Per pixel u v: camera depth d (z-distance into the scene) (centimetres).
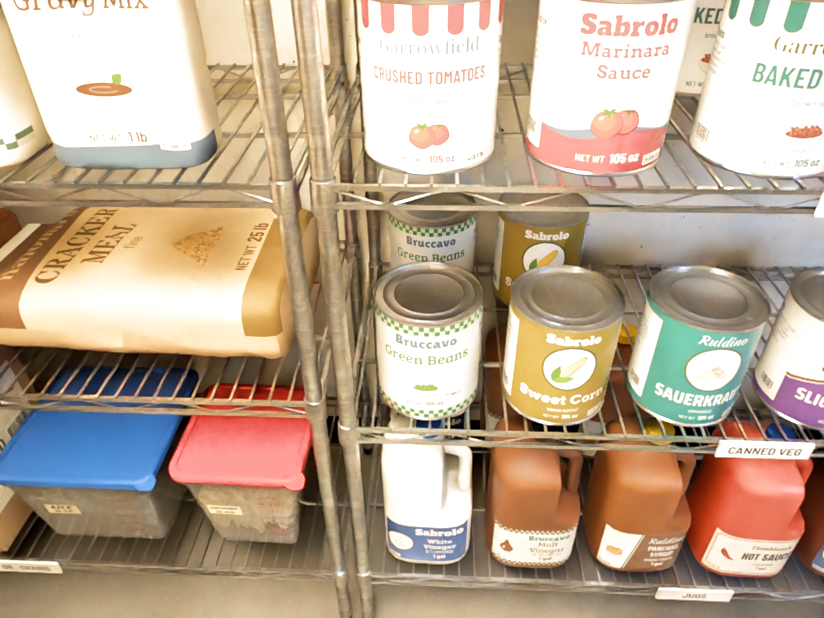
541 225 103.2
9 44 70.7
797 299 85.8
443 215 107.4
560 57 64.3
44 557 140.4
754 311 84.5
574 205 69.3
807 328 84.7
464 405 94.5
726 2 65.9
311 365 85.3
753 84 64.1
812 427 90.4
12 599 132.7
